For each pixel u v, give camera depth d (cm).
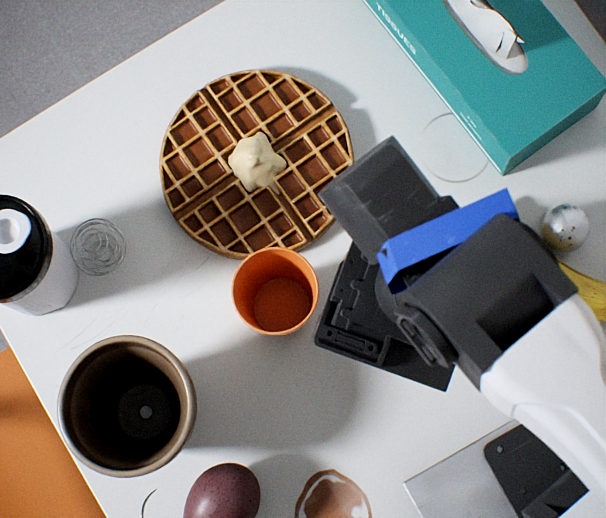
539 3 101.4
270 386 101.8
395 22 103.2
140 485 100.6
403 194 64.4
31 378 103.0
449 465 98.1
